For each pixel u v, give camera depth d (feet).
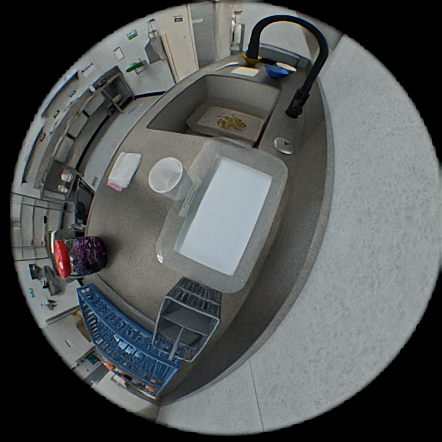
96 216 0.970
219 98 1.767
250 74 1.211
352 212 0.358
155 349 0.661
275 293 0.583
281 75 1.065
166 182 0.950
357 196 0.341
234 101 1.759
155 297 0.918
